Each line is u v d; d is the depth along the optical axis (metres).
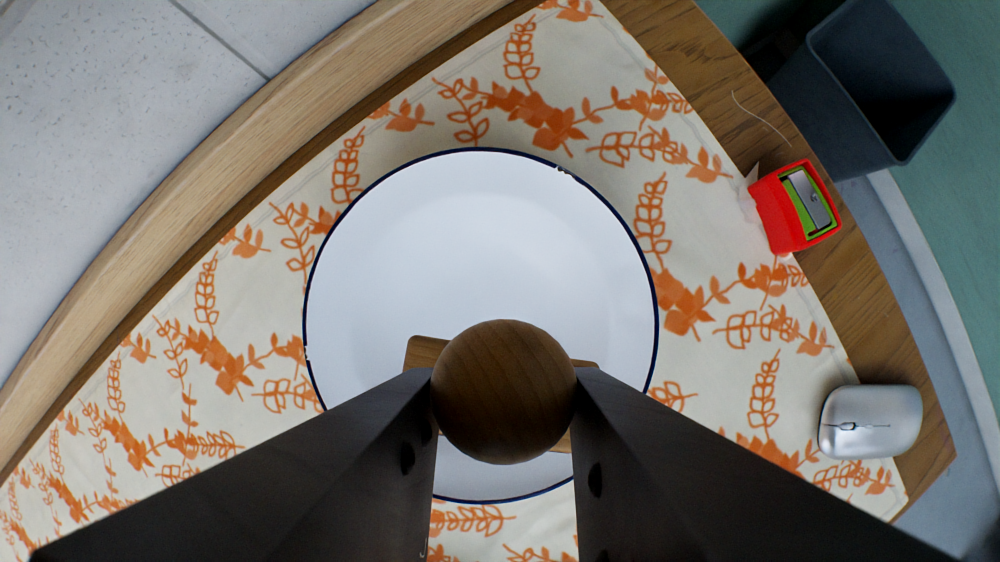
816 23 0.968
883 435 0.264
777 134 0.303
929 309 1.116
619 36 0.312
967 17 0.562
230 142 0.262
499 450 0.088
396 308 0.298
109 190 0.231
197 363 0.328
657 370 0.304
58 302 0.269
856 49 0.814
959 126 0.730
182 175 0.260
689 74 0.309
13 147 0.150
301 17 0.231
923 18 0.660
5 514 0.349
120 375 0.335
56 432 0.342
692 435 0.058
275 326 0.324
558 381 0.090
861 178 1.147
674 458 0.050
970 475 1.076
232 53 0.219
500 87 0.317
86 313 0.284
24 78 0.130
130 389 0.334
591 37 0.314
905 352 0.290
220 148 0.260
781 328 0.298
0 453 0.321
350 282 0.271
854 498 0.288
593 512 0.075
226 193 0.307
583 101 0.313
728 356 0.301
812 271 0.298
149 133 0.222
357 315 0.277
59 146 0.174
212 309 0.328
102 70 0.162
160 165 0.252
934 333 1.112
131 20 0.152
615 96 0.311
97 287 0.271
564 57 0.314
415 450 0.084
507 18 0.319
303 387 0.321
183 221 0.295
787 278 0.299
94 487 0.336
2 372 0.265
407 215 0.271
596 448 0.076
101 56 0.155
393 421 0.069
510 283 0.301
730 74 0.306
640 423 0.065
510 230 0.288
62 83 0.149
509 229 0.288
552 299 0.296
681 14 0.310
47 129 0.160
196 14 0.178
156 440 0.331
